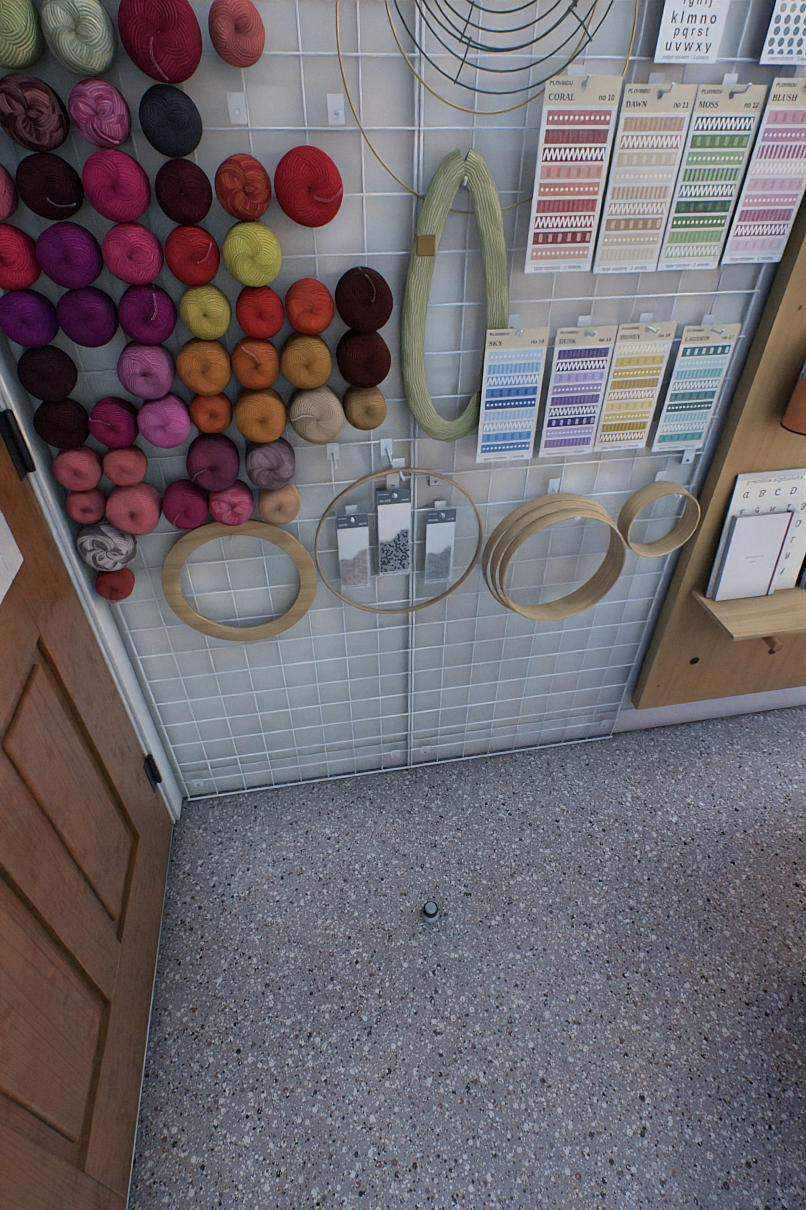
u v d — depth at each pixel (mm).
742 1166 1110
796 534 1387
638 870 1539
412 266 947
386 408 1044
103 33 703
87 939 1025
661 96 906
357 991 1328
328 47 809
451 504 1259
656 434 1210
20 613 919
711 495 1315
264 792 1712
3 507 902
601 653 1646
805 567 1499
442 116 875
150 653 1377
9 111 727
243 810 1668
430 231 921
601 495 1328
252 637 1341
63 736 1028
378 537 1294
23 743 892
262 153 865
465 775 1756
